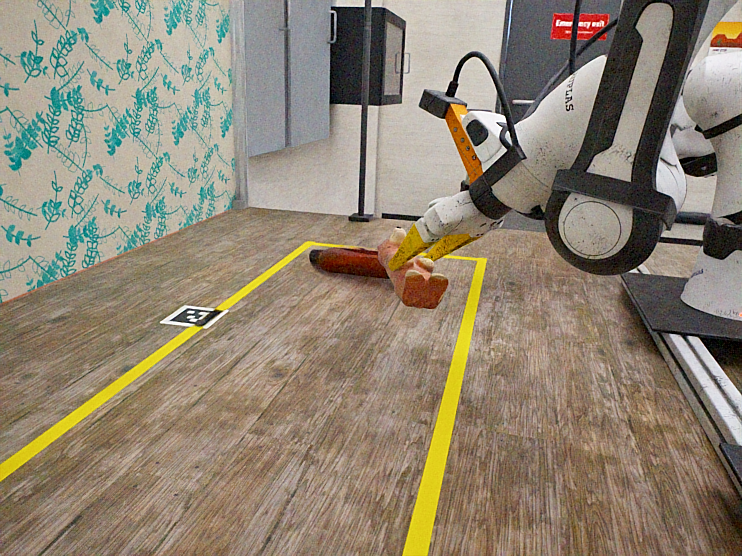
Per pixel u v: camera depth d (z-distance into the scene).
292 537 0.497
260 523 0.511
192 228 1.509
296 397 0.718
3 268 0.961
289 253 1.323
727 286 0.904
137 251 1.291
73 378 0.741
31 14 0.961
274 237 1.454
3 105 0.927
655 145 0.472
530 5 3.979
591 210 0.500
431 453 0.619
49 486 0.546
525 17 4.008
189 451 0.606
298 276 1.168
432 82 4.216
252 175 2.311
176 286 1.084
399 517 0.525
